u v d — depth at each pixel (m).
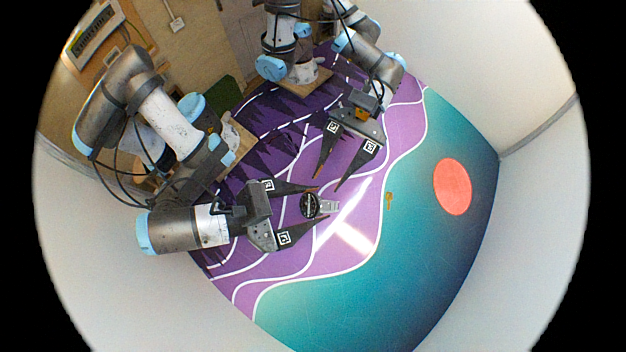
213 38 0.931
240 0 0.868
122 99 0.120
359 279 0.397
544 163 0.178
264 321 0.363
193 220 0.191
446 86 0.518
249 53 1.445
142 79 0.128
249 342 0.269
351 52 0.272
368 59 0.279
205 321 0.241
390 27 0.481
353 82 0.588
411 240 0.420
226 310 0.331
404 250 0.413
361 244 0.425
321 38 1.862
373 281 0.392
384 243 0.422
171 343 0.123
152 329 0.116
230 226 0.222
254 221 0.192
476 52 0.296
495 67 0.269
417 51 0.494
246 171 0.493
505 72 0.242
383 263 0.406
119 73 0.093
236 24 1.063
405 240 0.421
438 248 0.405
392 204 0.453
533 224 0.176
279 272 0.409
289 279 0.403
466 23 0.239
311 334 0.349
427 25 0.365
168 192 0.224
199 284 0.342
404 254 0.409
